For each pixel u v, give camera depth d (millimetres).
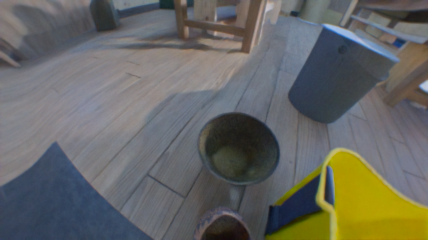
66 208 253
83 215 257
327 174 142
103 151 390
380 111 675
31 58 919
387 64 299
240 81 714
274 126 520
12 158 302
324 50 408
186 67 775
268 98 636
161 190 338
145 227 277
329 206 118
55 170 311
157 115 511
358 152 463
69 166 333
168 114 519
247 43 922
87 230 236
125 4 1752
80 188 300
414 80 553
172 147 426
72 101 526
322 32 416
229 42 1132
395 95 670
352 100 432
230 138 433
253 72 794
